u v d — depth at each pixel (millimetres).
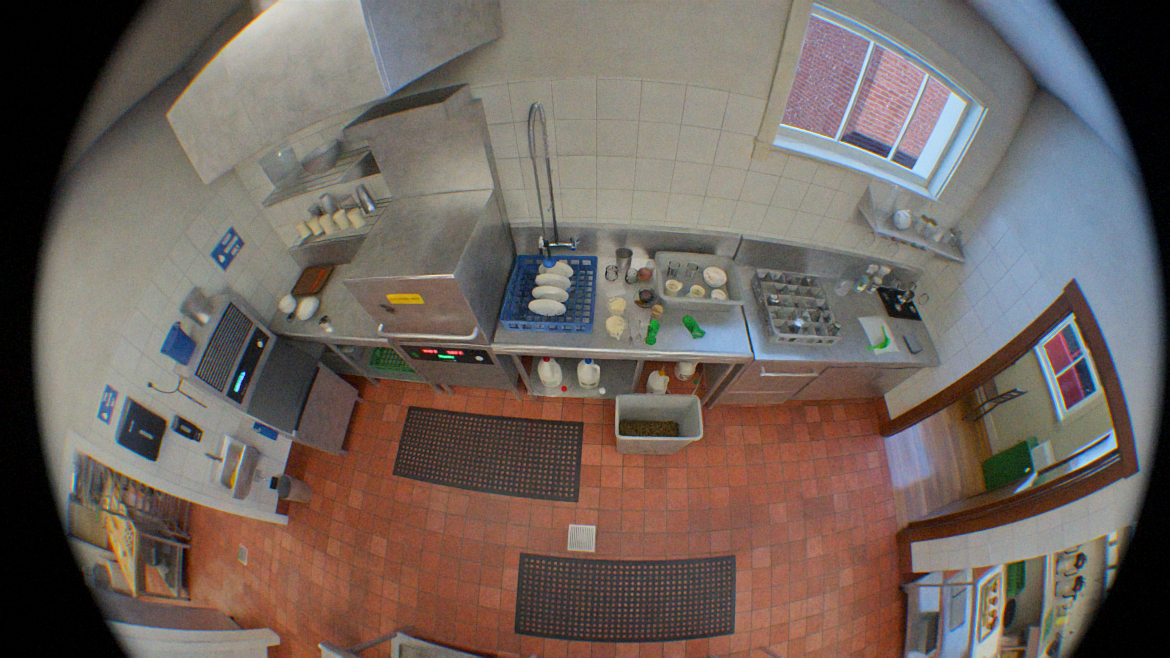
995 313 1085
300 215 1668
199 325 1004
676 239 1870
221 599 1056
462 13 610
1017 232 815
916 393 1854
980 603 631
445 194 1546
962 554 989
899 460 2068
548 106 1255
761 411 2403
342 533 1796
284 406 1516
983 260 1156
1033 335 755
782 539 1860
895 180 1269
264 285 1714
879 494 1938
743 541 1881
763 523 1938
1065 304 490
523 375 2042
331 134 1214
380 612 1508
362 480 2050
